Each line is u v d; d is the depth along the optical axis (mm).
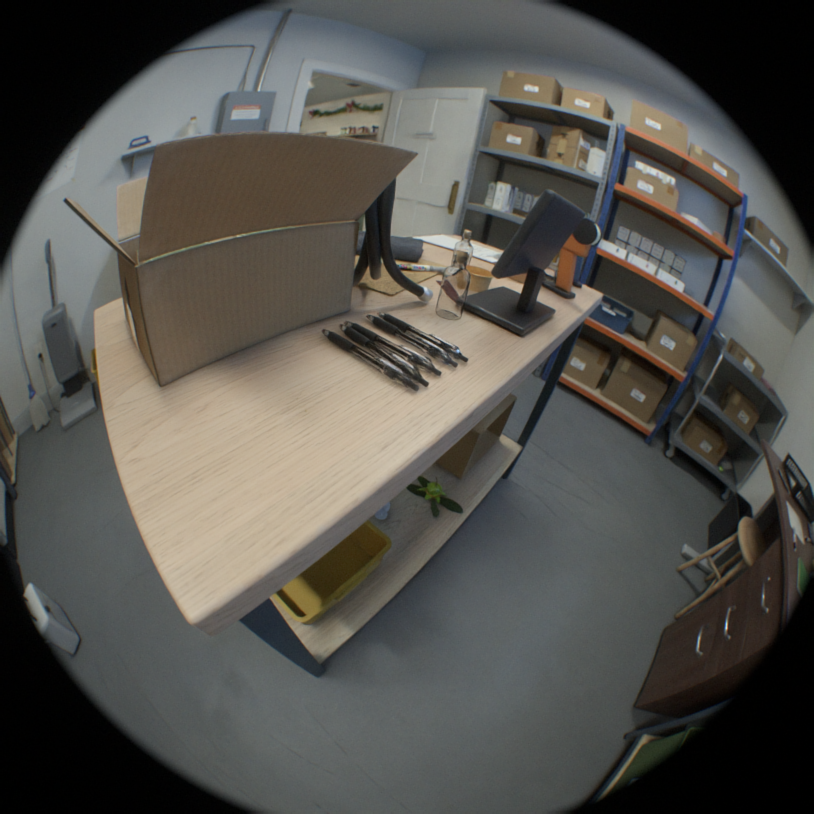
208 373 285
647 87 822
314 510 199
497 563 1119
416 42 1425
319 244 331
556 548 1193
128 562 779
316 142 188
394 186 337
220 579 148
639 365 1854
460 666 801
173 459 202
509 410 1243
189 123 946
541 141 1632
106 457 1074
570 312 632
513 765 481
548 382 1129
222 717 493
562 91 1232
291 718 574
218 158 145
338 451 241
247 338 321
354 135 3941
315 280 357
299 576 766
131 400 235
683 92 547
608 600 1002
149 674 491
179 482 189
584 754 456
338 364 329
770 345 1180
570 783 341
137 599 690
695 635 590
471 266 625
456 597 997
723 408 1444
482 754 534
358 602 747
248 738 463
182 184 144
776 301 1001
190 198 163
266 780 332
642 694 594
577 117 1265
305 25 818
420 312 467
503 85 1345
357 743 548
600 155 1302
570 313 626
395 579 817
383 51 1441
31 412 877
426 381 316
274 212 250
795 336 913
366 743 553
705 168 804
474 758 522
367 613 728
